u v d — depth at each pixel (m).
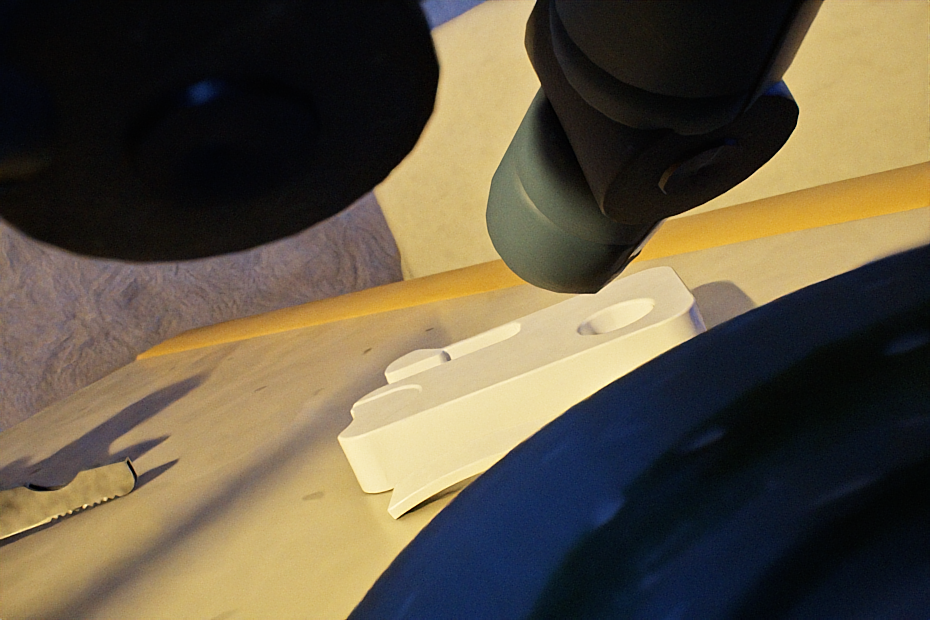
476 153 0.390
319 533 0.142
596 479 0.075
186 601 0.139
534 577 0.068
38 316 0.509
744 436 0.079
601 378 0.139
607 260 0.092
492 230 0.098
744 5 0.059
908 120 0.277
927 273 0.080
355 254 0.665
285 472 0.177
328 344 0.274
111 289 0.538
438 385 0.152
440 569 0.065
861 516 0.072
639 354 0.138
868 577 0.067
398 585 0.062
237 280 0.596
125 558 0.168
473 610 0.064
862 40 0.275
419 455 0.145
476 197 0.401
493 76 0.366
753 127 0.076
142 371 0.375
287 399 0.231
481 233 0.409
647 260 0.215
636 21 0.062
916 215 0.168
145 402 0.307
